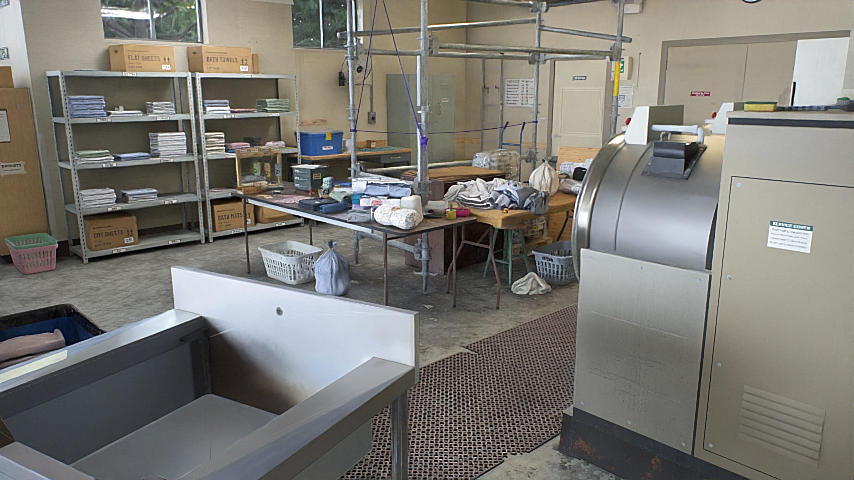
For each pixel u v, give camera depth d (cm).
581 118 873.2
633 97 813.3
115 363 194.2
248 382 216.6
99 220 631.2
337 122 857.1
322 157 776.1
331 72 837.8
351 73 579.4
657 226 251.3
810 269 211.2
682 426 253.6
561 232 624.8
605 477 280.6
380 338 184.3
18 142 614.8
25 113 614.9
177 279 224.5
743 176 221.9
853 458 210.9
